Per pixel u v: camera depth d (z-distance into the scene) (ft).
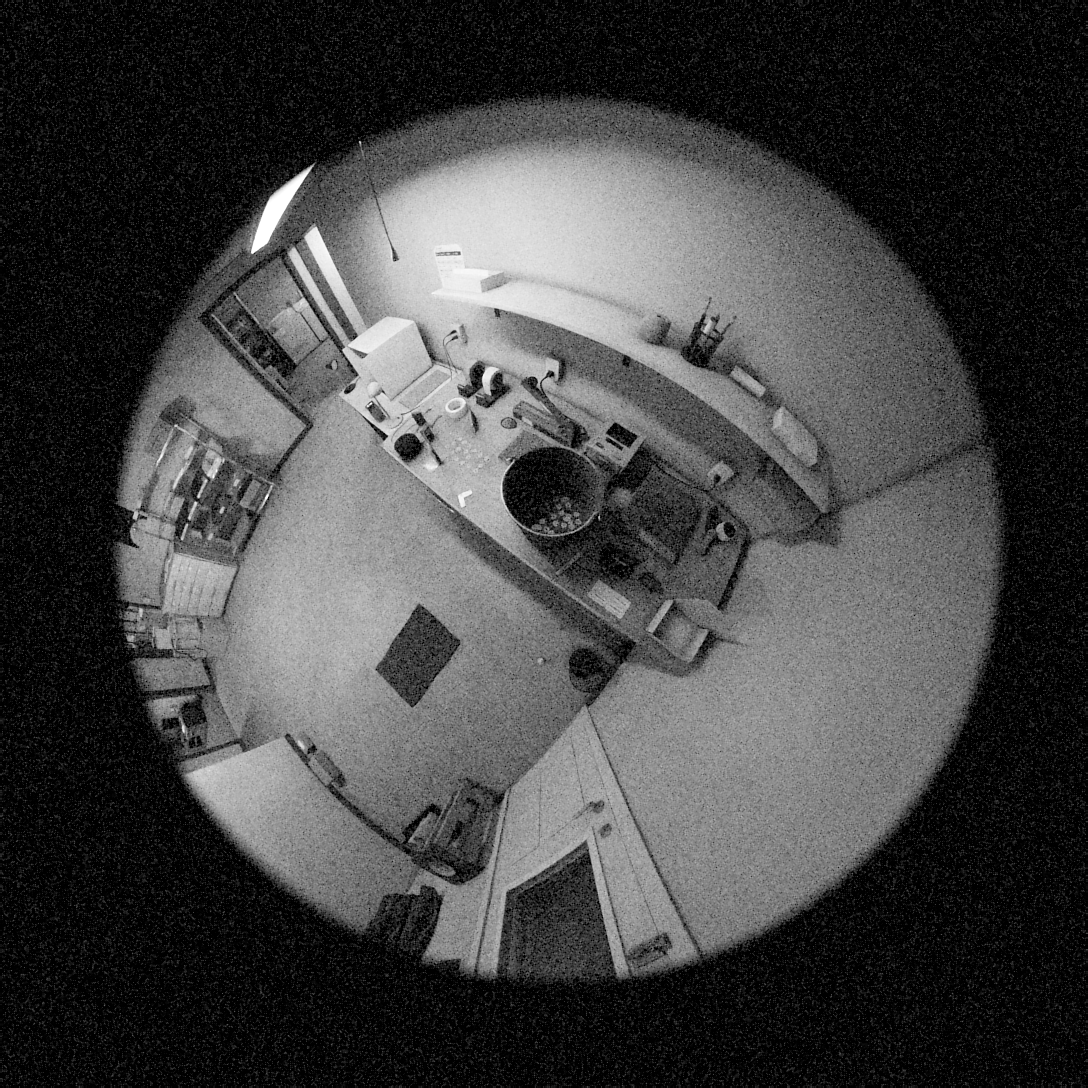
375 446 6.514
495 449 3.277
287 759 2.877
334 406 7.005
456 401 3.355
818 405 1.253
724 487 2.980
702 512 3.214
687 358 1.557
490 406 3.482
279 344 6.092
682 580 2.951
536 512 3.044
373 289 2.814
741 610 2.719
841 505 1.675
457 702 4.897
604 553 2.950
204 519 3.238
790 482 1.850
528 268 1.750
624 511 3.005
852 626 1.056
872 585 1.004
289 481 6.058
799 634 1.601
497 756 4.575
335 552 5.579
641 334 1.588
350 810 3.103
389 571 5.586
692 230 0.756
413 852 3.033
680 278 1.202
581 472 2.553
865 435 1.017
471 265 1.902
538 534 2.084
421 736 4.538
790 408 1.506
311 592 5.200
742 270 0.834
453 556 5.797
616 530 3.069
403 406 4.041
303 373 7.814
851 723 0.623
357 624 5.147
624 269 1.375
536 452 2.357
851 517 1.499
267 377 3.797
